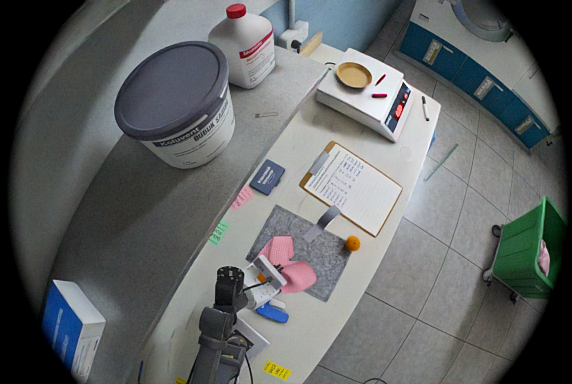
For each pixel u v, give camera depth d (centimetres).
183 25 42.6
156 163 42.9
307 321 76.1
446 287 157.6
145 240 38.6
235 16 33.8
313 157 93.1
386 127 90.2
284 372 70.3
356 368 142.7
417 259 165.4
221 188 41.2
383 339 148.7
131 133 28.7
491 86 173.7
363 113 89.0
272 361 71.7
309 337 74.3
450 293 155.8
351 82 92.1
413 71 219.9
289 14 74.0
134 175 42.3
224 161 42.6
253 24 36.0
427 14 161.1
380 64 96.4
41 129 24.8
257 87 47.4
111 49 30.8
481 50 152.1
